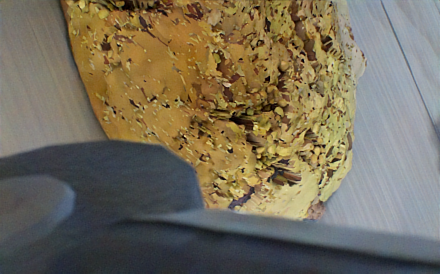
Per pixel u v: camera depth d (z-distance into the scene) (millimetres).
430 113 263
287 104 169
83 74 162
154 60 159
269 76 168
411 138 250
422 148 253
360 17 251
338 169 187
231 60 162
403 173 241
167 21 160
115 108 160
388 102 247
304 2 179
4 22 156
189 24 161
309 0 181
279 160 169
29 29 160
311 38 177
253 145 167
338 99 182
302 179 173
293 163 170
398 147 243
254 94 165
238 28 165
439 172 256
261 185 168
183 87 159
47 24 164
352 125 190
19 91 154
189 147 161
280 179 172
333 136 182
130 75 159
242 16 166
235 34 165
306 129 172
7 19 157
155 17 161
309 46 178
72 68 165
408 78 260
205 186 164
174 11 161
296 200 174
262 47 168
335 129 182
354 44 198
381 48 254
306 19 177
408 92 257
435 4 290
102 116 162
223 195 165
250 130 165
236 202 169
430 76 271
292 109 169
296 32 177
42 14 164
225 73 162
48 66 161
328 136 180
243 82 164
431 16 285
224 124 161
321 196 185
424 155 253
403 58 262
